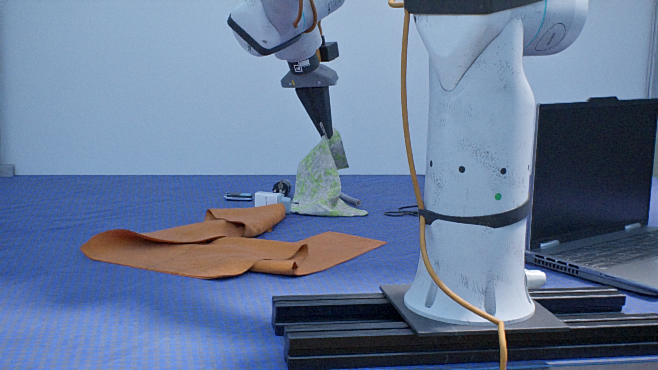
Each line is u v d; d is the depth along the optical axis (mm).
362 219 1786
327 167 1853
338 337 1005
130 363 1010
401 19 2252
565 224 1534
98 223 1679
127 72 2151
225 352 1053
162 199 1917
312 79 1781
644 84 2408
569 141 1506
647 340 1089
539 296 1174
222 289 1297
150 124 2184
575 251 1490
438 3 1000
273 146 2251
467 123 1014
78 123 2152
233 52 2189
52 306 1196
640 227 1684
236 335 1110
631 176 1642
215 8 2162
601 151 1569
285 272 1360
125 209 1807
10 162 2139
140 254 1462
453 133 1024
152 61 2157
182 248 1497
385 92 2279
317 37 1739
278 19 1517
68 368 989
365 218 1796
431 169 1058
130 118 2173
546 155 1471
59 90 2129
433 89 1046
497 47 991
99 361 1012
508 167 1024
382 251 1542
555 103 1463
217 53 2183
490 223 1030
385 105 2285
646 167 1670
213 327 1136
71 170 2169
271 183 2145
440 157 1041
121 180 2121
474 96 1006
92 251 1445
